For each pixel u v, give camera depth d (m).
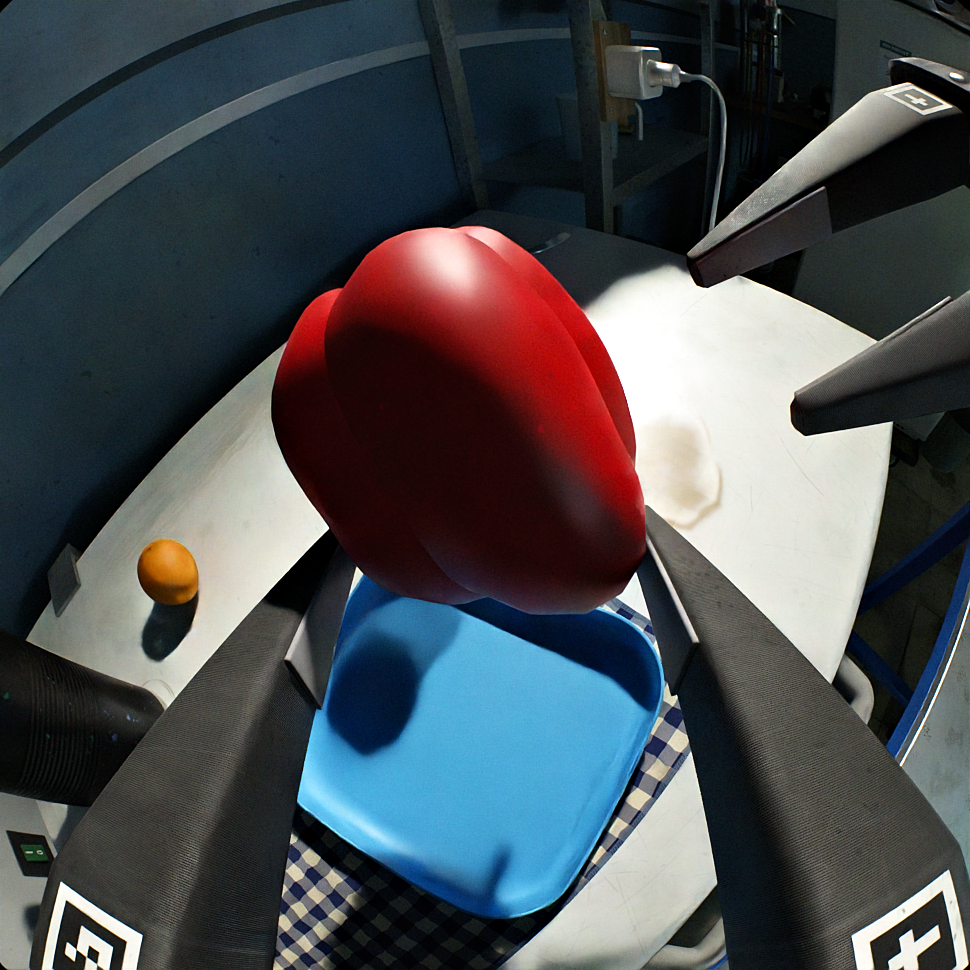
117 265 0.319
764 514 0.255
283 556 0.296
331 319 0.074
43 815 0.179
